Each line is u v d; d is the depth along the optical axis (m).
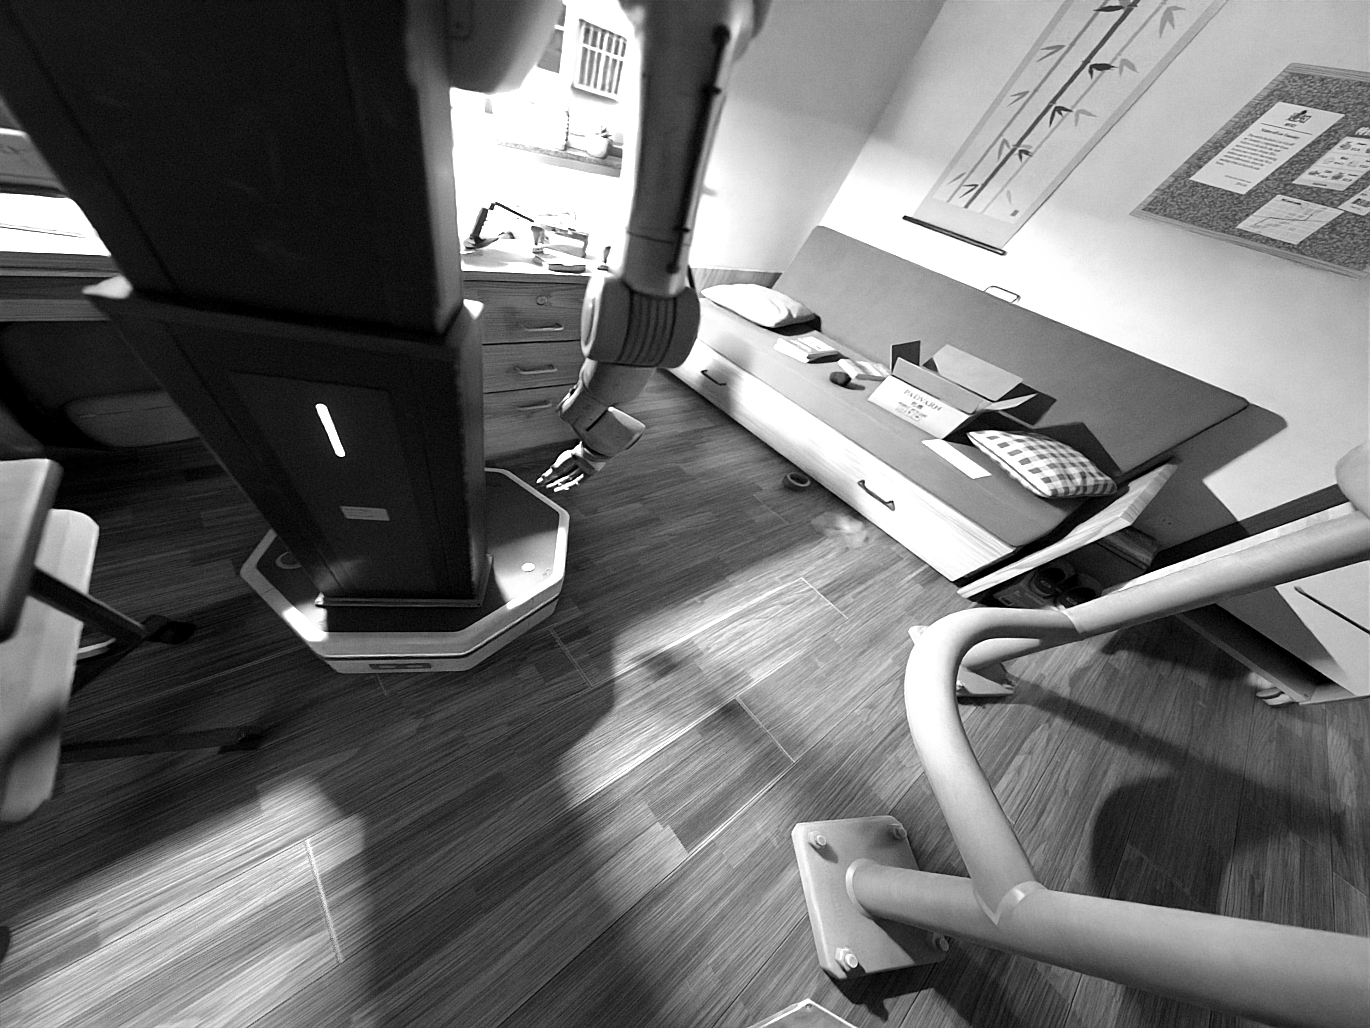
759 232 2.046
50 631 0.482
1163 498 1.647
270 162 0.269
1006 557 1.420
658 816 0.842
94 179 0.269
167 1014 0.564
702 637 1.153
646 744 0.931
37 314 0.636
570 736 0.908
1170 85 1.313
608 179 1.511
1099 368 1.513
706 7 0.303
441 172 0.308
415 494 0.536
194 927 0.619
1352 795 1.269
